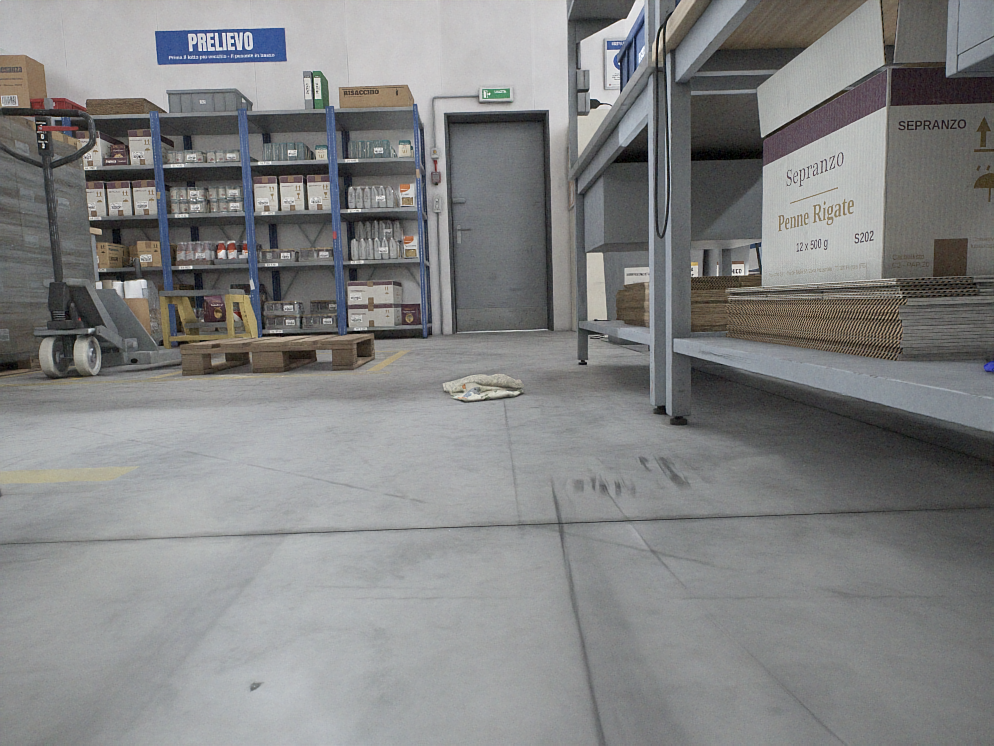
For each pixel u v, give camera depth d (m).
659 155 1.531
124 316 3.326
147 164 5.468
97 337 3.344
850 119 0.974
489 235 6.425
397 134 6.055
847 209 0.991
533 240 6.438
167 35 5.923
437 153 6.036
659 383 1.589
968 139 0.894
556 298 6.242
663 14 1.388
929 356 0.828
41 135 2.911
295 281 6.180
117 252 5.660
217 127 5.762
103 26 5.909
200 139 6.028
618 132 1.947
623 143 1.913
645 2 1.498
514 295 6.491
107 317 3.254
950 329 0.822
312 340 2.998
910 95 0.886
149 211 5.504
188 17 5.914
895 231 0.905
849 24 0.946
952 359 0.826
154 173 5.647
